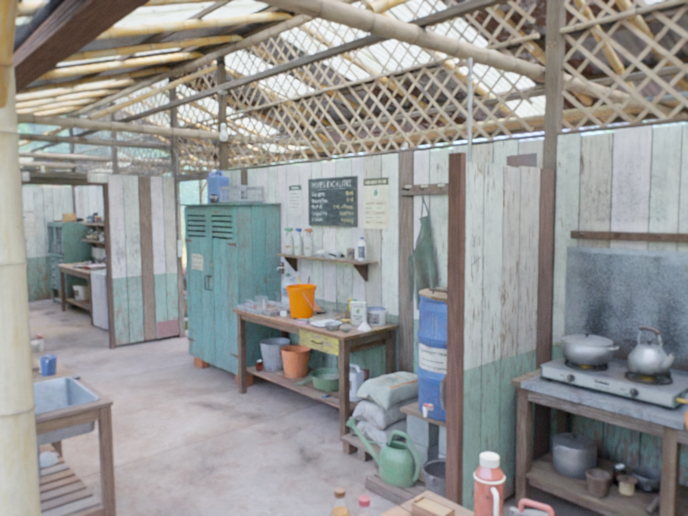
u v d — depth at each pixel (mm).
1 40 1321
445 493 3125
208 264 5751
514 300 3204
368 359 4798
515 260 3186
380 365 4692
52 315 9302
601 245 3245
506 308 3153
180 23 4710
